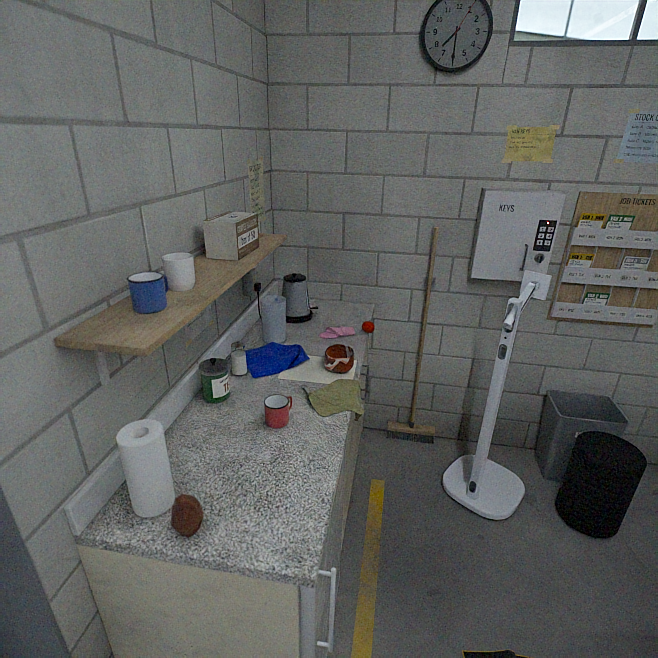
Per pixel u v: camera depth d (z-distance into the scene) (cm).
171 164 130.0
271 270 241.7
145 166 116.9
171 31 123.3
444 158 206.7
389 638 164.8
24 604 95.8
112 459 112.2
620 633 168.3
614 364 234.7
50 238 87.5
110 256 106.2
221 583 99.1
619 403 243.8
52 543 95.8
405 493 231.5
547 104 190.3
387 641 163.9
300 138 214.3
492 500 221.7
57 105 86.2
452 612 174.3
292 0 190.8
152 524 104.6
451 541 204.8
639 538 208.5
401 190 216.3
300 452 129.1
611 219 200.9
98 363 103.8
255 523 105.5
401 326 247.4
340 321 219.2
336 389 159.1
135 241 115.6
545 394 249.5
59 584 99.2
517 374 247.1
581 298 220.1
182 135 134.4
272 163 221.7
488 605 177.2
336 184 220.6
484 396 257.0
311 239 235.2
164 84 122.1
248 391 158.7
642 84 181.5
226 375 150.1
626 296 217.3
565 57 182.2
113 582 106.8
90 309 101.2
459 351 247.5
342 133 209.9
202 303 110.3
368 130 207.5
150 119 117.1
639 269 208.7
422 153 207.5
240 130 179.4
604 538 208.1
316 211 228.4
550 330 233.0
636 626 170.8
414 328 246.5
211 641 110.3
